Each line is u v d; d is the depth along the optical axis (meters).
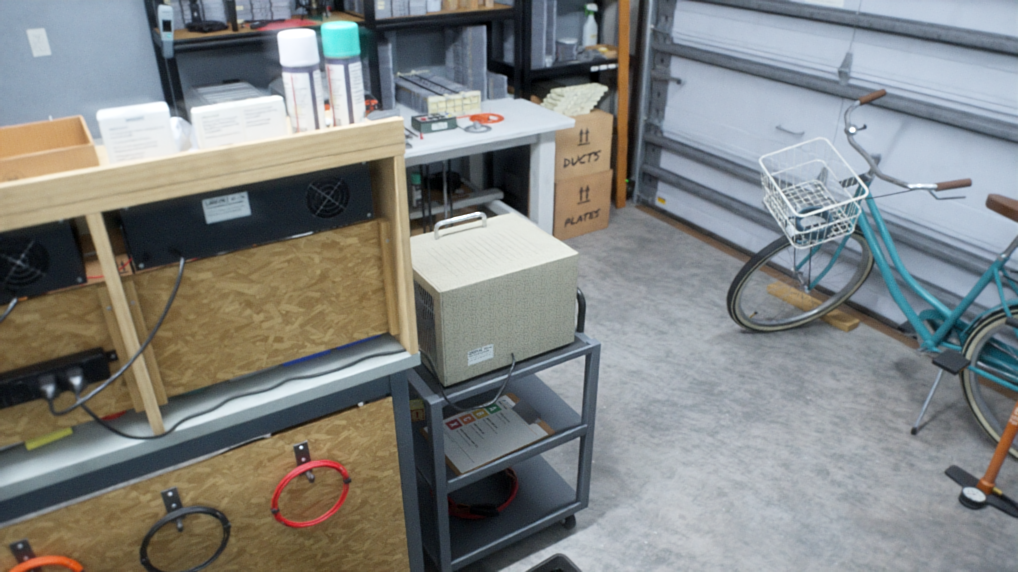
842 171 3.272
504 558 2.129
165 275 1.236
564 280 1.762
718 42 3.692
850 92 3.073
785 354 3.069
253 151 1.161
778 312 3.378
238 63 3.510
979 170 2.750
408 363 1.518
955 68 2.720
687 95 3.999
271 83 3.569
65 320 1.179
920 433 2.608
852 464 2.469
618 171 4.386
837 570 2.076
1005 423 2.650
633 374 2.947
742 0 3.431
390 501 1.672
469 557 1.974
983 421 2.526
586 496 2.144
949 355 2.427
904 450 2.528
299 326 1.419
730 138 3.802
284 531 1.542
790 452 2.527
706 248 3.991
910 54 2.858
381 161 1.362
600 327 3.267
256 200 1.245
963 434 2.599
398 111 3.061
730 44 3.638
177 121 1.197
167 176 1.107
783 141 3.523
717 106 3.831
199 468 1.365
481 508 2.102
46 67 3.092
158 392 1.301
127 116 1.087
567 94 3.788
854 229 2.785
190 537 1.421
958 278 2.934
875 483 2.387
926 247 2.956
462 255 1.738
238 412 1.352
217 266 1.279
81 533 1.291
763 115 3.586
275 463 1.454
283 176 1.206
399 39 3.890
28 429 1.220
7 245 1.068
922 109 2.821
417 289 1.701
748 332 3.225
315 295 1.408
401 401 1.566
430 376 1.761
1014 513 2.237
